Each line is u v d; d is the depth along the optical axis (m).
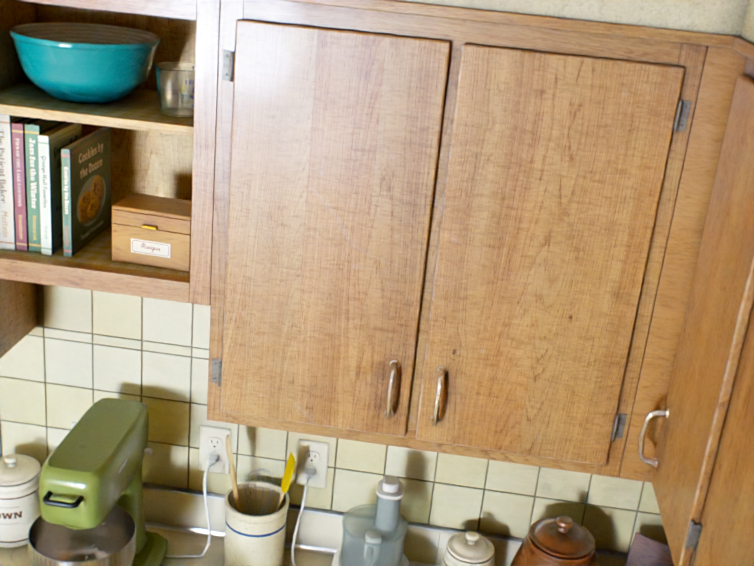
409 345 1.709
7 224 1.791
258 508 2.190
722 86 1.515
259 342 1.742
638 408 1.716
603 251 1.610
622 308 1.640
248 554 2.084
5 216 1.786
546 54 1.515
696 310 1.543
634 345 1.677
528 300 1.655
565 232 1.607
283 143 1.612
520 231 1.615
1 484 2.092
